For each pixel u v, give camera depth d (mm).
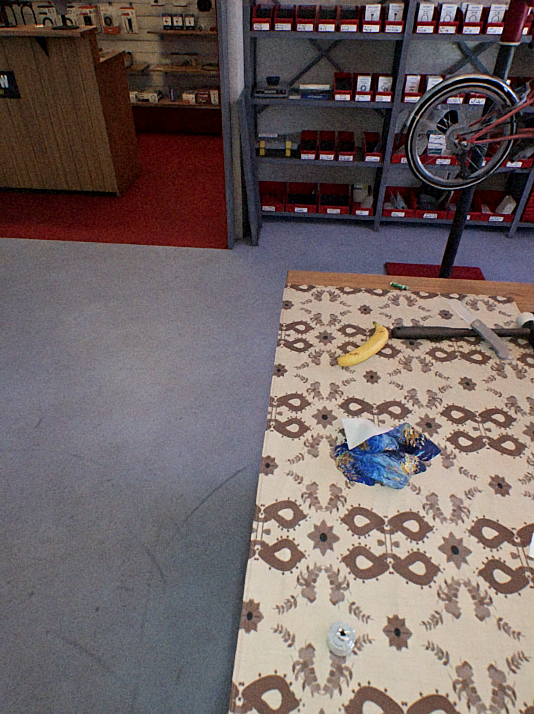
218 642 1373
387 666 564
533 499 737
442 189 2004
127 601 1458
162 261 3045
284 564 657
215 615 1428
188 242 3243
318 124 3303
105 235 3318
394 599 622
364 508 724
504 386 927
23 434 1958
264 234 3338
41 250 3150
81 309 2637
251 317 2585
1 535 1621
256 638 587
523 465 785
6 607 1444
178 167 4355
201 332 2482
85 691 1281
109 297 2728
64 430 1975
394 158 3061
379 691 545
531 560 663
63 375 2229
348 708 533
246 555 1570
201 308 2648
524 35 2593
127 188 3952
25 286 2814
